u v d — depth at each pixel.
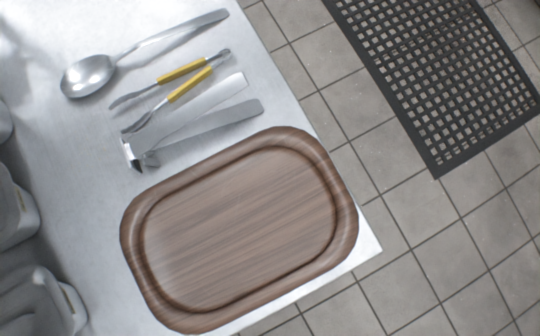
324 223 0.566
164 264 0.558
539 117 1.554
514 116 1.556
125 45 0.671
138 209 0.565
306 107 1.571
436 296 1.432
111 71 0.650
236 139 0.638
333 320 1.424
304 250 0.560
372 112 1.565
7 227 0.514
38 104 0.655
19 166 0.635
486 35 1.616
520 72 1.583
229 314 0.537
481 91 1.568
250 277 0.554
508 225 1.475
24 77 0.665
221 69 0.660
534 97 1.561
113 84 0.658
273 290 0.542
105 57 0.656
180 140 0.606
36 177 0.631
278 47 1.620
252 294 0.546
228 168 0.582
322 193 0.574
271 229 0.566
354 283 1.447
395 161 1.528
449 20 1.628
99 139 0.641
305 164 0.582
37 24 0.685
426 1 1.646
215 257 0.559
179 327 0.535
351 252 0.603
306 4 1.656
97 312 0.590
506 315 1.410
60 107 0.653
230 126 0.642
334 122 1.559
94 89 0.646
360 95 1.578
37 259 0.606
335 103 1.573
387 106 1.569
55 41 0.677
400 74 1.593
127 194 0.624
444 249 1.464
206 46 0.668
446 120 1.547
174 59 0.665
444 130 1.548
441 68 1.587
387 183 1.513
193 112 0.557
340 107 1.570
